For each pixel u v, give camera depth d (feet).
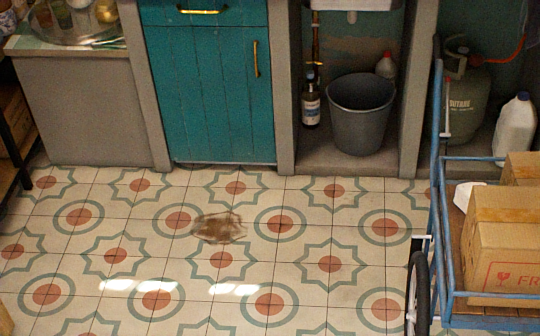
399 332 7.381
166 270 8.124
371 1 7.472
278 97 8.246
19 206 8.994
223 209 8.798
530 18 6.363
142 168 9.419
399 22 9.189
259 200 8.886
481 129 9.436
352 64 9.730
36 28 8.435
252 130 8.684
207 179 9.208
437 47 6.902
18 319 7.713
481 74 8.646
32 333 7.570
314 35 9.265
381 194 8.870
